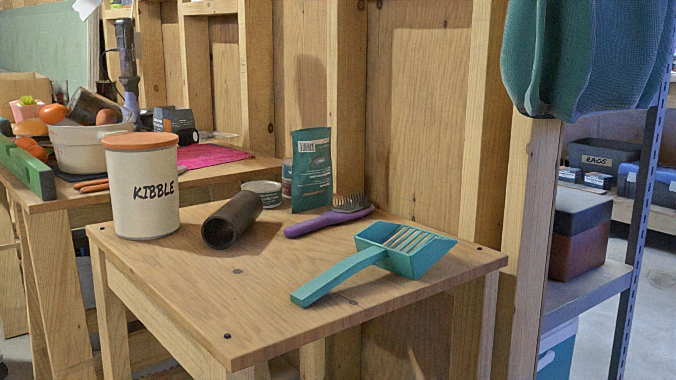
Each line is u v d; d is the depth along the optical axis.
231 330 0.691
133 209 0.971
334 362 1.463
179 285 0.813
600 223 1.328
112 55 2.516
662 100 1.248
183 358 0.782
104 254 1.026
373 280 0.834
